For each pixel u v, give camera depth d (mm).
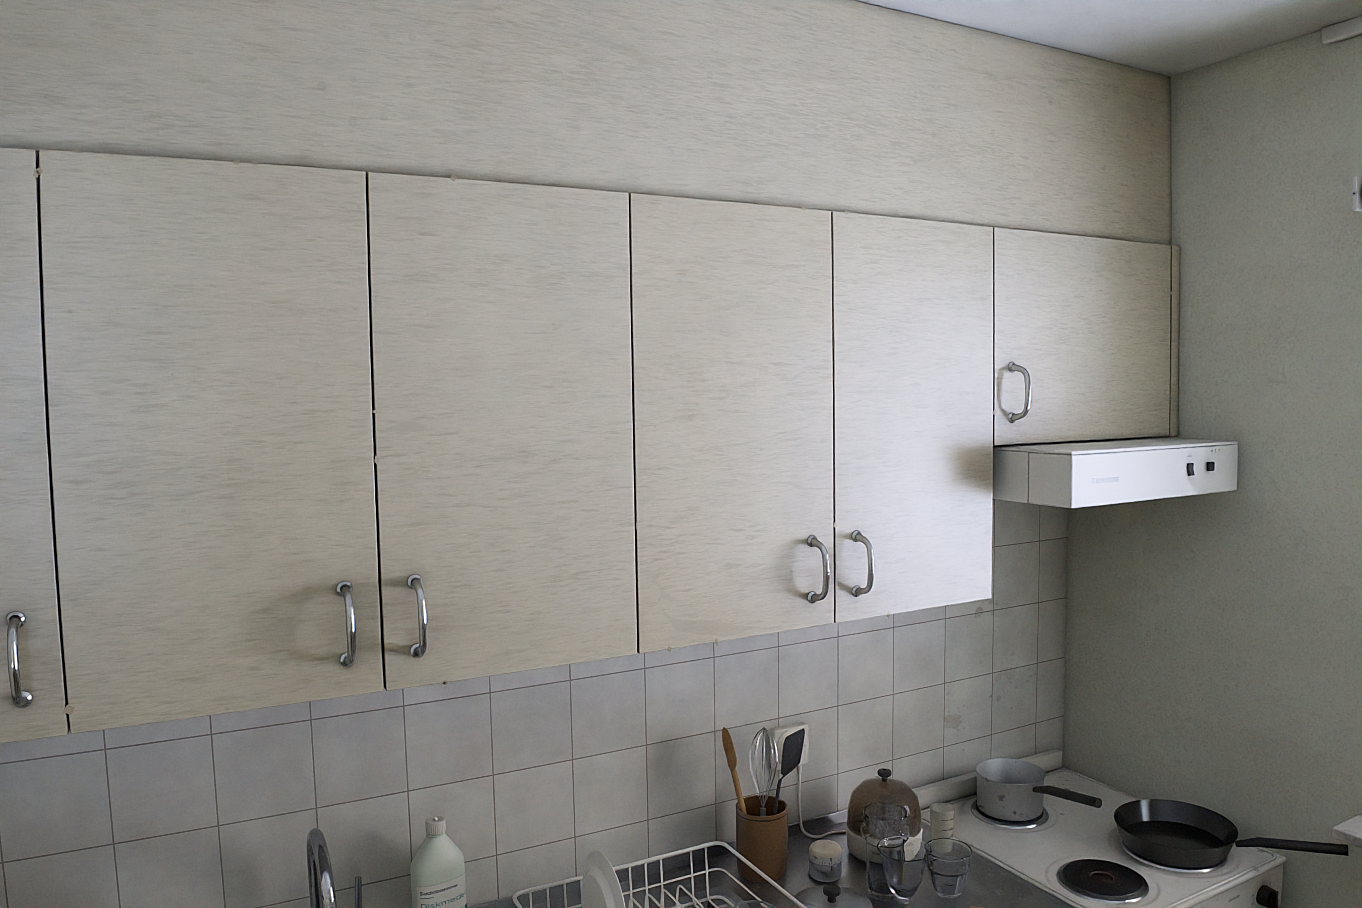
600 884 1475
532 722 1711
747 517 1546
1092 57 1896
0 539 1076
